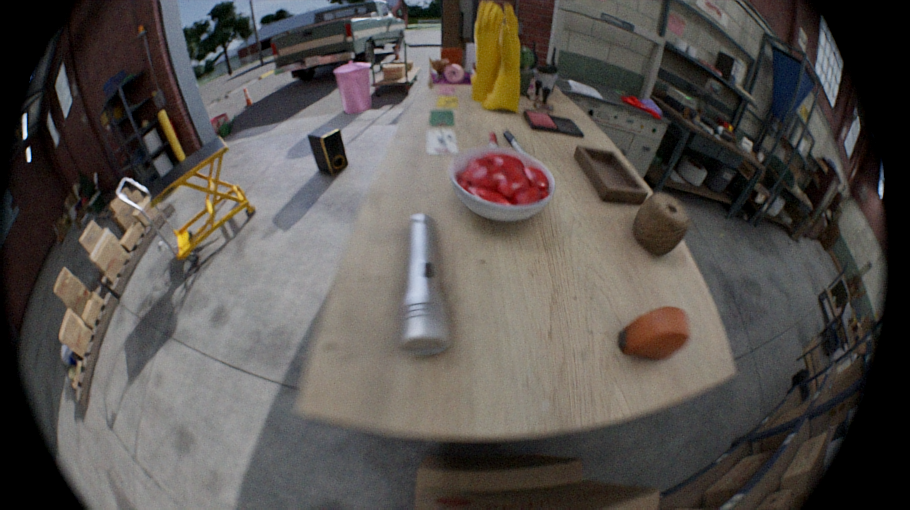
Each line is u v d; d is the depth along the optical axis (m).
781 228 1.871
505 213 0.290
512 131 0.546
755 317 1.022
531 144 0.506
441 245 0.321
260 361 1.020
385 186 0.400
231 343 1.057
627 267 0.297
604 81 1.742
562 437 0.832
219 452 0.654
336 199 1.819
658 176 1.847
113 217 1.235
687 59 1.184
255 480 0.618
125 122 1.679
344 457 0.781
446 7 1.700
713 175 1.733
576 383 0.207
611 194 0.374
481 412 0.196
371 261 0.304
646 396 0.186
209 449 0.644
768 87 0.877
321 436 0.829
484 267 0.299
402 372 0.220
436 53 6.835
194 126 2.155
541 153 0.482
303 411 0.187
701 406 0.761
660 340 0.181
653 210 0.283
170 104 1.728
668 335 0.171
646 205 0.301
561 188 0.405
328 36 3.664
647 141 1.480
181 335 1.023
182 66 1.551
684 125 1.292
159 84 1.448
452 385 0.213
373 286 0.281
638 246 0.322
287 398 0.921
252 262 1.426
